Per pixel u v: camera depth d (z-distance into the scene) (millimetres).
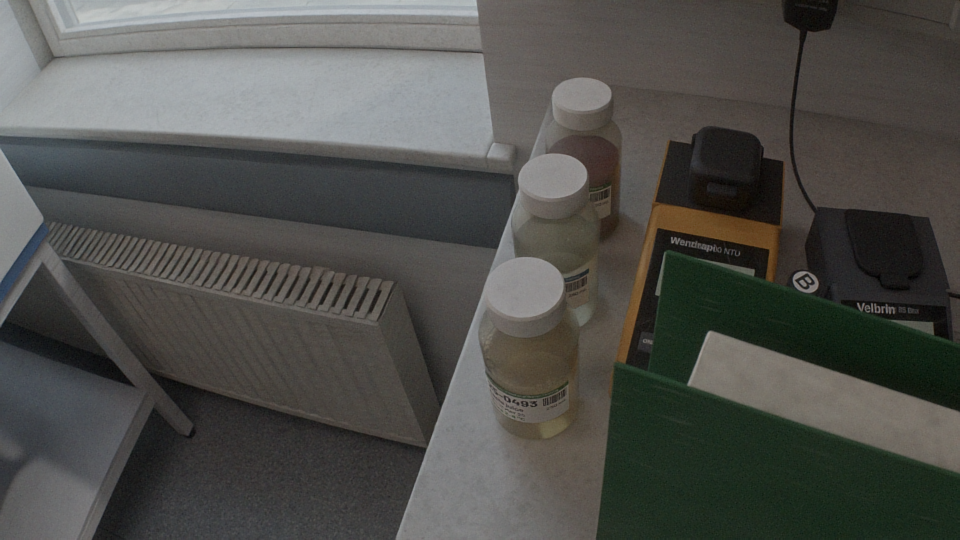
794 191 586
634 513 278
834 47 598
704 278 226
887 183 582
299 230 1063
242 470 1420
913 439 181
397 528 1312
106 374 1622
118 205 1166
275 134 878
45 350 1692
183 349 1271
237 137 889
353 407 1227
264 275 1074
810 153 618
